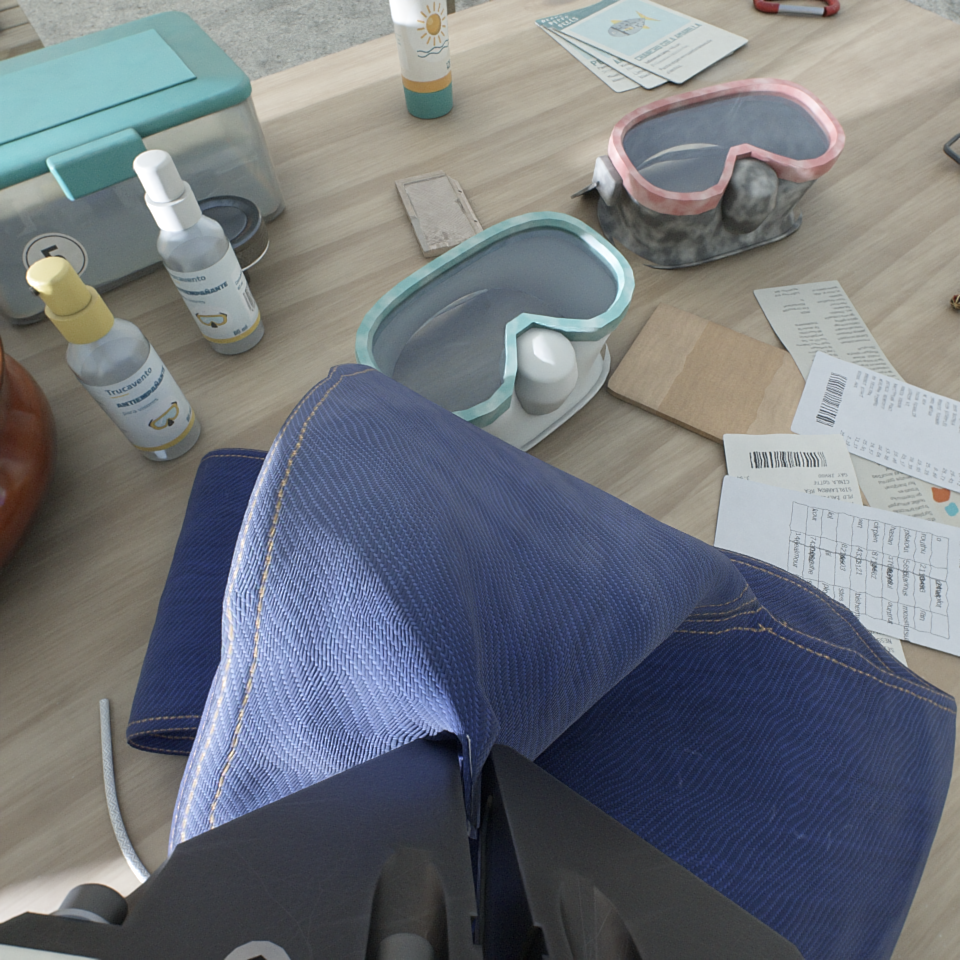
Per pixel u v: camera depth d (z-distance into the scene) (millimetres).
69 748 274
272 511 125
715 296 411
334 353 391
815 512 325
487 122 522
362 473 135
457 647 112
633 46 578
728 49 573
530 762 112
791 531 321
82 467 350
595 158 493
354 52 589
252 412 368
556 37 596
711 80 552
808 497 329
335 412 155
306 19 2231
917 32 593
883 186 470
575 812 96
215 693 116
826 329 394
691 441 352
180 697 258
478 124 521
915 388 364
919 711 208
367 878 68
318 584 117
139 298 420
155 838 255
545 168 487
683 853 162
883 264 425
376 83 559
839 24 603
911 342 388
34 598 310
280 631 114
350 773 92
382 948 59
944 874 244
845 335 391
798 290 412
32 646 298
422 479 144
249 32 2188
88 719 280
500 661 126
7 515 287
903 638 291
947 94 535
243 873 64
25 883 248
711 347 382
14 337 404
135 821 259
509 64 572
